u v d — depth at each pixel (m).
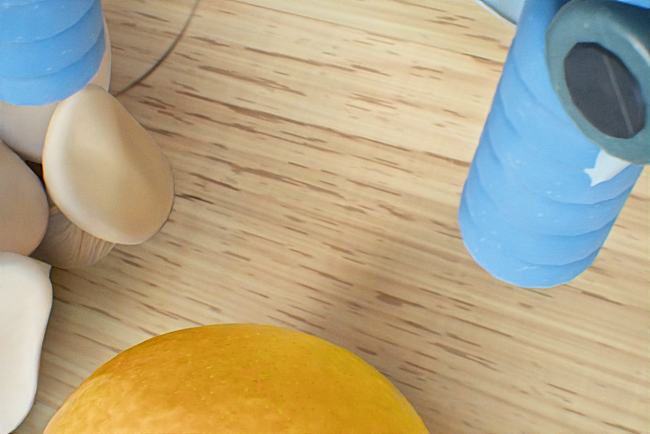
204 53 0.337
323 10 0.323
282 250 0.316
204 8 0.339
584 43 0.107
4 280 0.259
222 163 0.328
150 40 0.345
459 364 0.291
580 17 0.106
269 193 0.321
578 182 0.125
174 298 0.327
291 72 0.324
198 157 0.332
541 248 0.136
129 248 0.336
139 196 0.291
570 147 0.121
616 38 0.104
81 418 0.240
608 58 0.105
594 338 0.279
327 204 0.313
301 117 0.321
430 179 0.303
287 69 0.325
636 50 0.103
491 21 0.303
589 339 0.279
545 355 0.283
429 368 0.294
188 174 0.332
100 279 0.338
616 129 0.109
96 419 0.237
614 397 0.275
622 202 0.133
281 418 0.229
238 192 0.325
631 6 0.104
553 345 0.283
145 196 0.293
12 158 0.294
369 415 0.240
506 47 0.300
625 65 0.105
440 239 0.299
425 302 0.298
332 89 0.318
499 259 0.140
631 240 0.279
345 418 0.236
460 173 0.300
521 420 0.283
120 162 0.286
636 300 0.276
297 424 0.229
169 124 0.337
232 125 0.329
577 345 0.280
